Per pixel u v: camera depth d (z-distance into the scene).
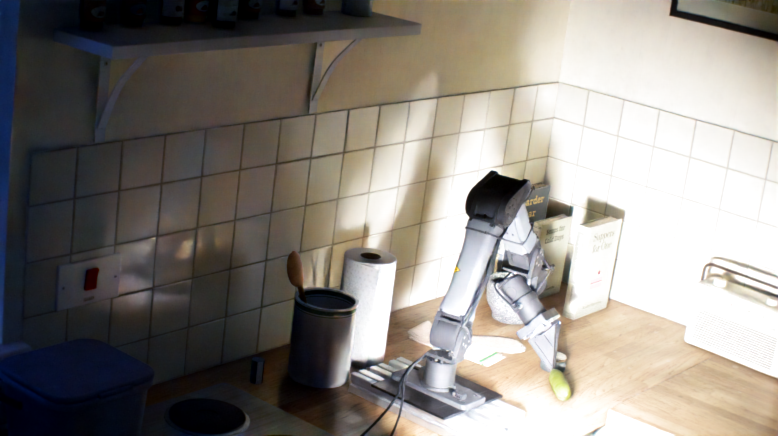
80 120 2.436
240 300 2.889
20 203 2.383
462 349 2.761
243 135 2.762
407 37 3.087
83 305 2.553
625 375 3.119
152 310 2.697
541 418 2.842
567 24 3.582
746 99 3.298
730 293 3.269
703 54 3.352
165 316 2.729
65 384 2.229
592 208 3.607
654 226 3.500
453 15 3.195
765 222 3.305
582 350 3.235
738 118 3.319
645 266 3.532
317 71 2.879
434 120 3.241
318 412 2.738
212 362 2.874
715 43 3.328
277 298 2.979
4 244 2.384
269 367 2.917
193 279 2.763
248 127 2.764
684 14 3.348
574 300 3.415
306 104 2.890
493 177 2.868
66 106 2.403
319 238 3.033
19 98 2.318
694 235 3.432
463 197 3.417
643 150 3.488
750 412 2.998
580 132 3.597
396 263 3.278
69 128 2.422
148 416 2.601
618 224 3.468
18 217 2.387
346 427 2.689
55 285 2.486
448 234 3.411
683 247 3.456
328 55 2.900
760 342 3.221
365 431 2.644
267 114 2.808
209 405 2.662
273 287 2.959
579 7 3.552
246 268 2.876
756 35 3.238
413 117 3.172
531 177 3.635
